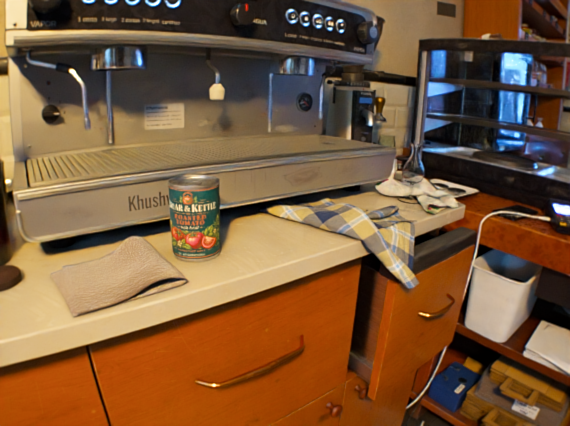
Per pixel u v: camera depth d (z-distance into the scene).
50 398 0.363
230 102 0.825
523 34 1.806
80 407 0.390
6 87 0.795
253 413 0.585
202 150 0.686
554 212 0.852
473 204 1.014
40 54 0.544
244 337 0.527
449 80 1.214
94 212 0.474
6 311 0.339
